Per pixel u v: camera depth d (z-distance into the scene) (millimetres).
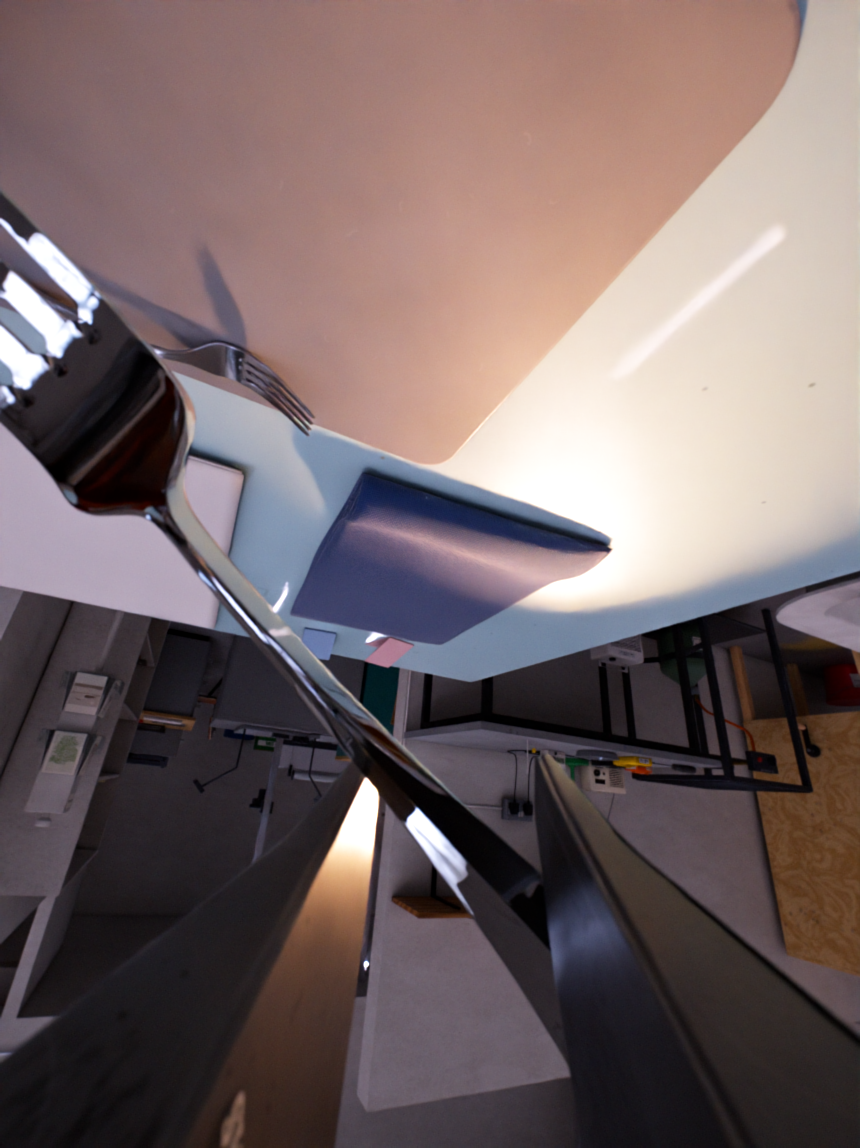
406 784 75
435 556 457
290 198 189
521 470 335
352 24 143
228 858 6788
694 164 166
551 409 281
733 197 176
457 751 2103
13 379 75
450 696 2184
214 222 200
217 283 225
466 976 1792
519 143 166
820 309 211
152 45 151
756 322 219
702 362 242
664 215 182
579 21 138
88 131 174
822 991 2550
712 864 2521
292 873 54
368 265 211
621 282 209
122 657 2183
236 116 166
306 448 335
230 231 203
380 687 3892
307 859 56
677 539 400
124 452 76
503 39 143
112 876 6162
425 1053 1644
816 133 156
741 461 306
